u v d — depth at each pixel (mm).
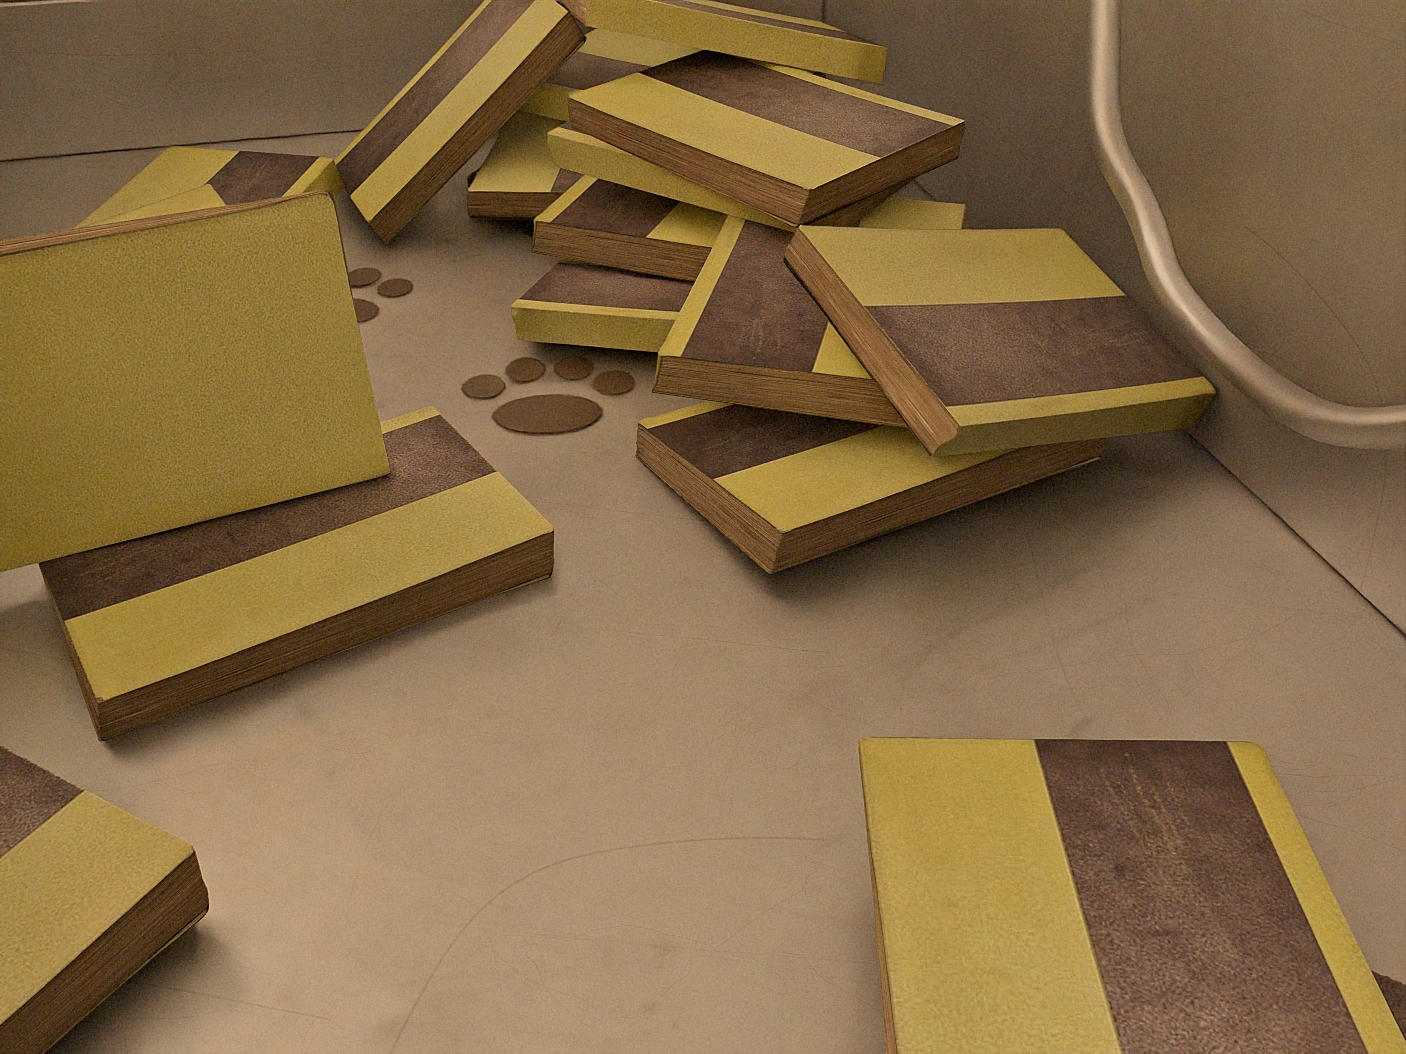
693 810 373
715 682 419
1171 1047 258
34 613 445
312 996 321
